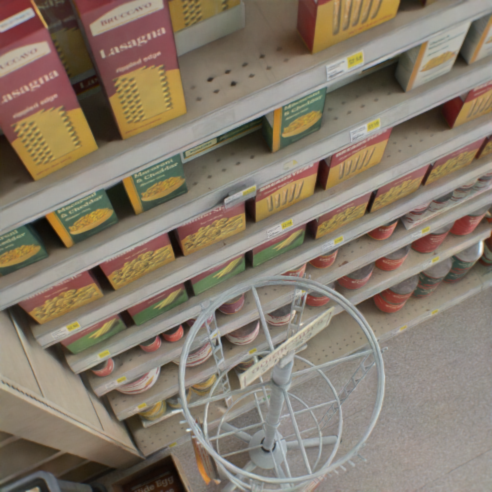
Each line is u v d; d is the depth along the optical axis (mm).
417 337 2694
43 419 1389
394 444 2584
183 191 1245
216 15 1009
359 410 2620
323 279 2066
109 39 809
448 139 1599
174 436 2455
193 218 1282
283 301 2060
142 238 1267
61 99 869
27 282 1224
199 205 1269
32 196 989
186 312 1806
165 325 1808
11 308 1490
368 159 1530
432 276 2361
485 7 1101
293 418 1179
